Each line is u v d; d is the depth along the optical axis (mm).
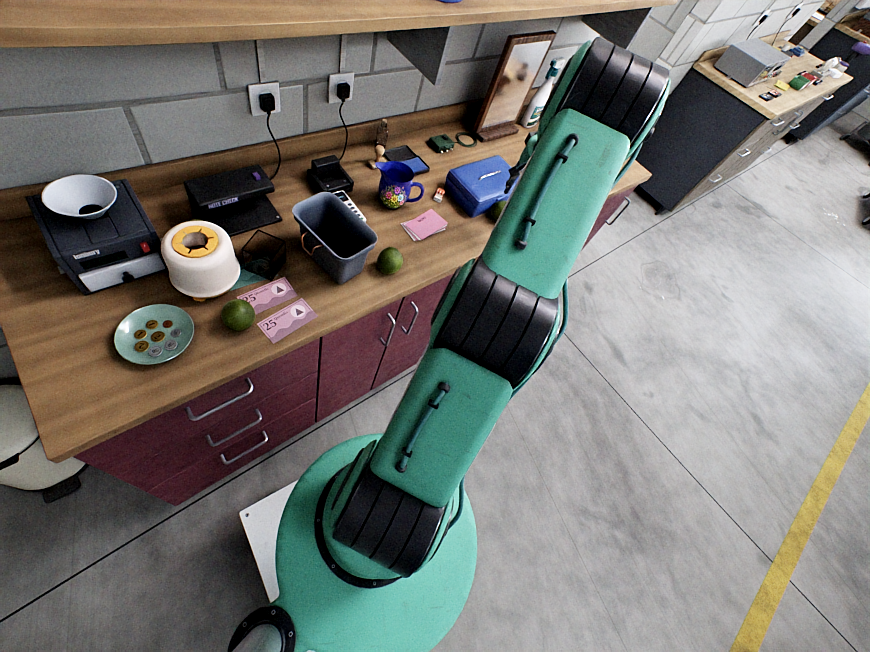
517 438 1934
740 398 2415
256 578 1419
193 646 1298
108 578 1336
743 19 2635
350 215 1024
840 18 4019
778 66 2661
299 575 606
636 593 1695
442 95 1491
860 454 2400
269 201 1147
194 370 860
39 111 843
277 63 1040
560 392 2132
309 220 1048
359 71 1201
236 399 938
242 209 1109
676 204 3107
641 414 2182
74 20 581
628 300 2639
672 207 3135
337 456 708
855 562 2022
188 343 864
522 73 1455
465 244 1258
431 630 609
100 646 1257
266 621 559
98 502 1431
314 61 1094
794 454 2286
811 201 4002
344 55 1124
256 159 1198
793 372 2644
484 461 1836
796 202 3925
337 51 1112
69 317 858
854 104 4838
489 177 1334
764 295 3019
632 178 1714
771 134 3097
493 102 1483
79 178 844
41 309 854
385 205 1246
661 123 2968
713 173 2896
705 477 2069
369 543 462
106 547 1374
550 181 410
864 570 2012
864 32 3990
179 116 998
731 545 1910
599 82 411
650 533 1844
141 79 896
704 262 3067
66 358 815
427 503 468
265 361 928
